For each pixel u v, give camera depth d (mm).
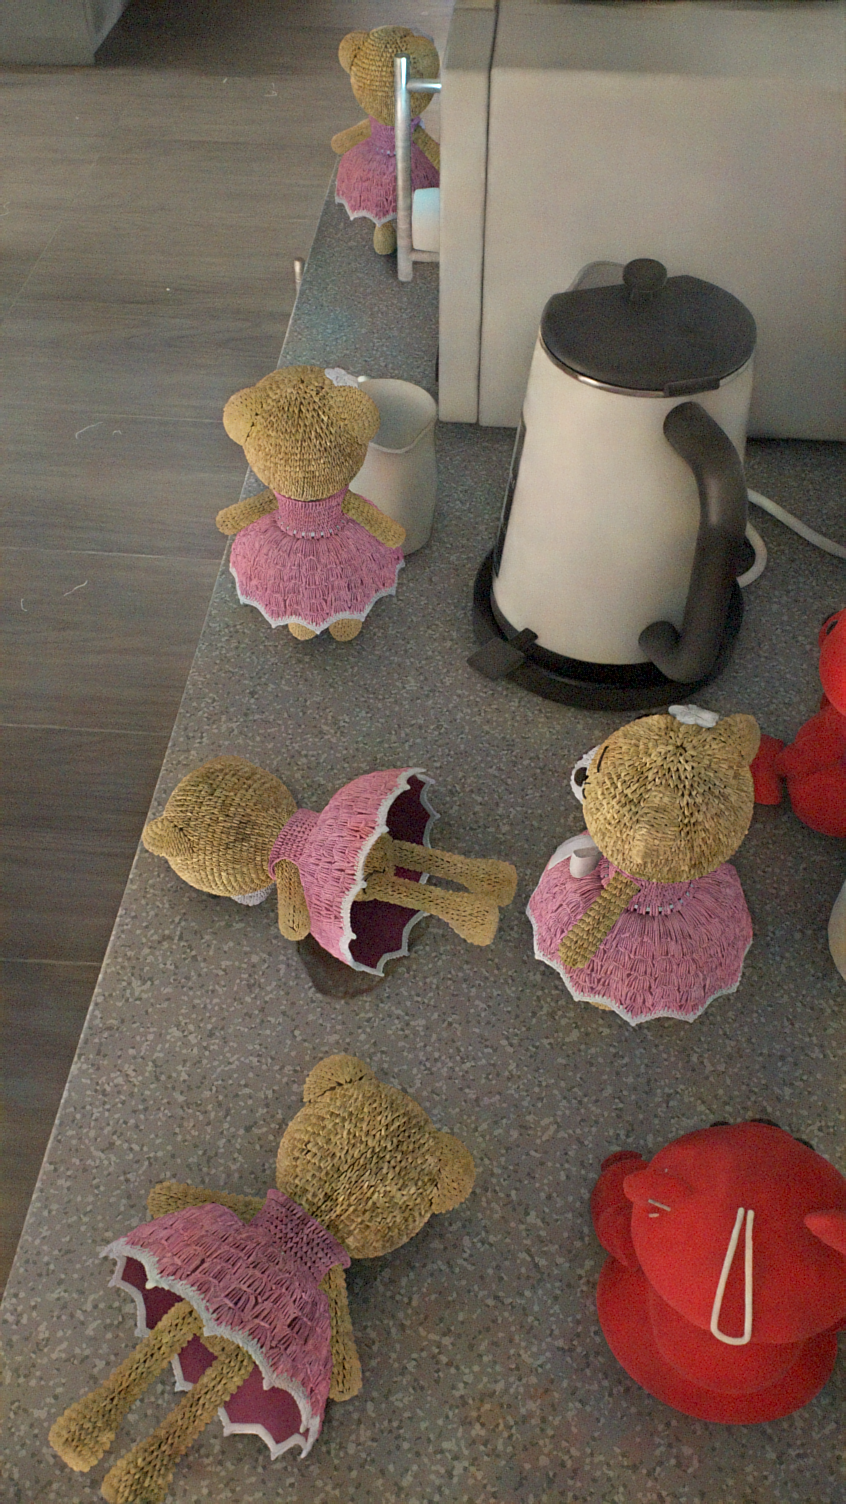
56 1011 1667
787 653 828
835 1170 455
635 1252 501
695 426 639
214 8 4051
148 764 1950
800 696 802
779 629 843
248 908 692
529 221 844
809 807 703
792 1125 613
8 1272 1448
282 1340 458
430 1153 535
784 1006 655
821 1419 528
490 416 961
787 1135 483
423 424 859
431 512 879
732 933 582
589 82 774
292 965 669
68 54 3716
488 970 667
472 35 813
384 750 770
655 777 512
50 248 3005
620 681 789
